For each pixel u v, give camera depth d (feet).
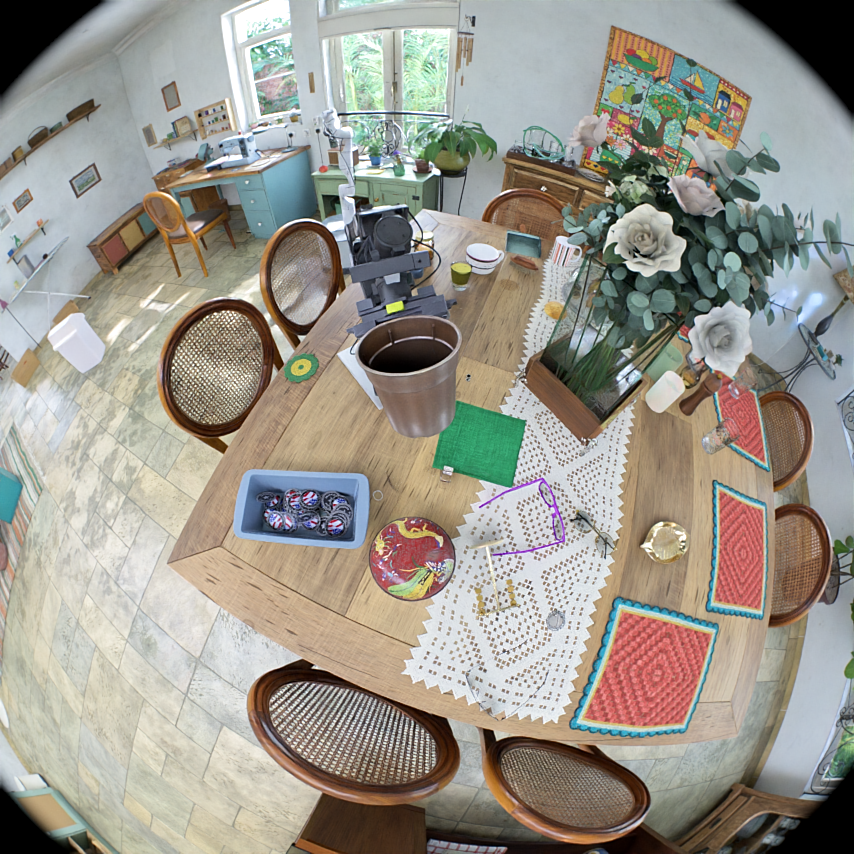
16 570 3.473
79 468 4.871
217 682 3.469
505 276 3.399
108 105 3.594
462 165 5.243
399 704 2.158
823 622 2.515
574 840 0.714
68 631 3.262
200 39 2.767
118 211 7.808
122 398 5.694
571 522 2.188
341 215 7.017
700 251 0.942
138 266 8.462
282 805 2.545
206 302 2.449
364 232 1.574
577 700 1.610
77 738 2.044
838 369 3.690
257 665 3.677
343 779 1.049
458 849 1.987
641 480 2.328
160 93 4.471
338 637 1.834
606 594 1.945
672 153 3.729
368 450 2.420
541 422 2.539
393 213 1.450
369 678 1.718
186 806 2.092
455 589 1.992
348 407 2.582
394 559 1.749
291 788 2.744
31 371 6.212
